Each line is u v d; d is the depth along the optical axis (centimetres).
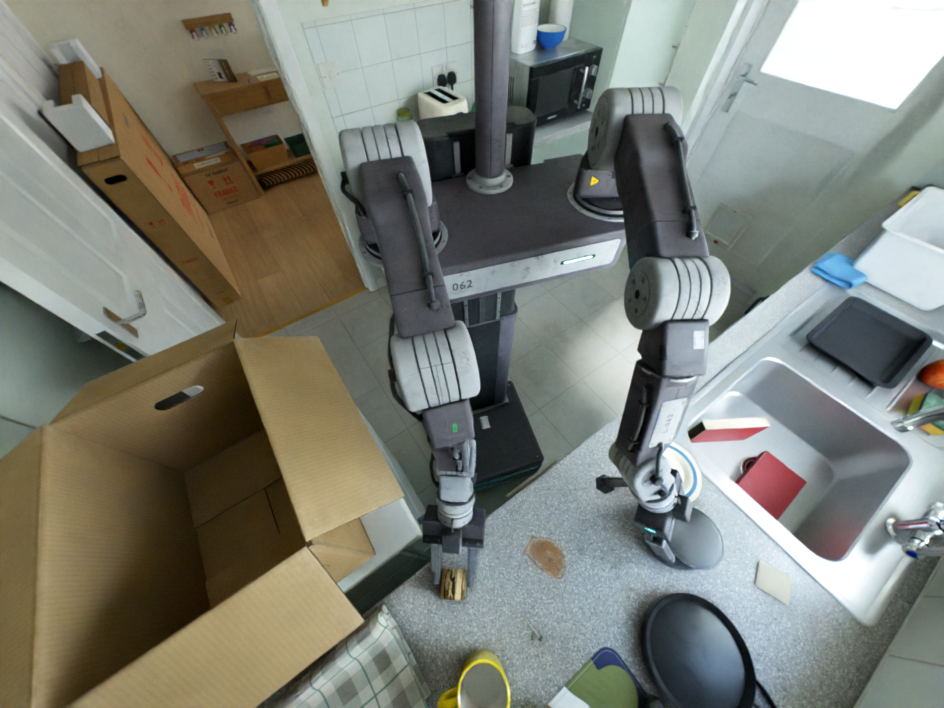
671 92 45.3
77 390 90.9
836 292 106.3
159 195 182.5
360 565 71.3
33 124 151.0
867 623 60.6
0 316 81.8
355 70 146.6
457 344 33.3
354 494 53.8
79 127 153.3
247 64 268.9
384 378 197.5
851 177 168.0
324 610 48.0
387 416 183.9
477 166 59.1
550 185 61.4
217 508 78.3
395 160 39.6
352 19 134.8
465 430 39.3
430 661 59.1
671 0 157.5
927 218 111.8
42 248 78.9
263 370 63.6
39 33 208.2
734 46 170.9
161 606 58.2
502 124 53.2
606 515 71.7
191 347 70.0
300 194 309.9
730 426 88.6
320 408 63.1
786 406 96.5
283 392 62.0
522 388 192.2
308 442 56.9
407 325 34.1
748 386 102.6
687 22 172.3
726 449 96.2
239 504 79.3
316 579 47.1
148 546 62.6
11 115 102.6
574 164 65.4
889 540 68.0
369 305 230.4
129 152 174.3
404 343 33.4
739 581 64.8
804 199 186.6
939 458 76.9
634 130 42.9
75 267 86.7
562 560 67.2
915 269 97.9
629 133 43.2
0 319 81.3
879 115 151.7
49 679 40.0
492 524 71.1
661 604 61.5
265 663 45.5
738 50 175.0
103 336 84.4
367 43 142.7
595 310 224.2
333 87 145.5
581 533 69.9
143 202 171.7
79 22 213.5
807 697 55.8
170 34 237.1
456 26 157.2
